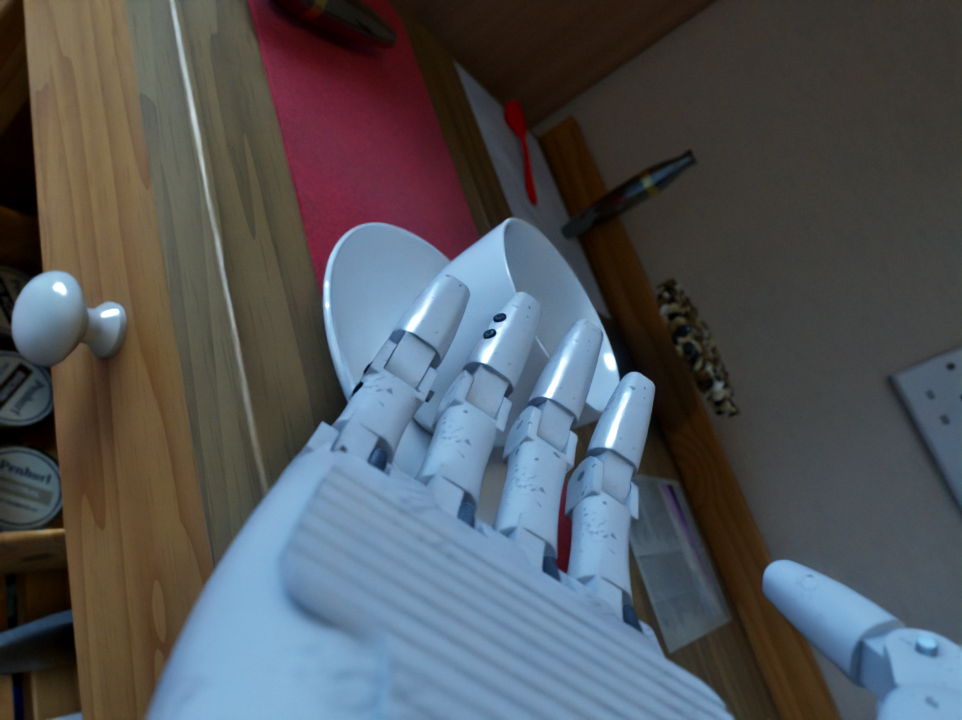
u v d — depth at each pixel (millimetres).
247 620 65
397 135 414
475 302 240
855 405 574
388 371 148
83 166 325
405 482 113
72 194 327
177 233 253
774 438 605
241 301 236
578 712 74
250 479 211
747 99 662
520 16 635
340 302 257
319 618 66
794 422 598
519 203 580
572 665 82
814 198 615
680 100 700
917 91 582
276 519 83
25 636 483
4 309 551
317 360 257
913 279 564
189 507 243
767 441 608
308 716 55
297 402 237
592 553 142
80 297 261
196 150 254
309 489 90
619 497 164
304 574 65
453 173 468
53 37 366
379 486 91
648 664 96
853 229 594
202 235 244
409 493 108
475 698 65
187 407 234
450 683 64
